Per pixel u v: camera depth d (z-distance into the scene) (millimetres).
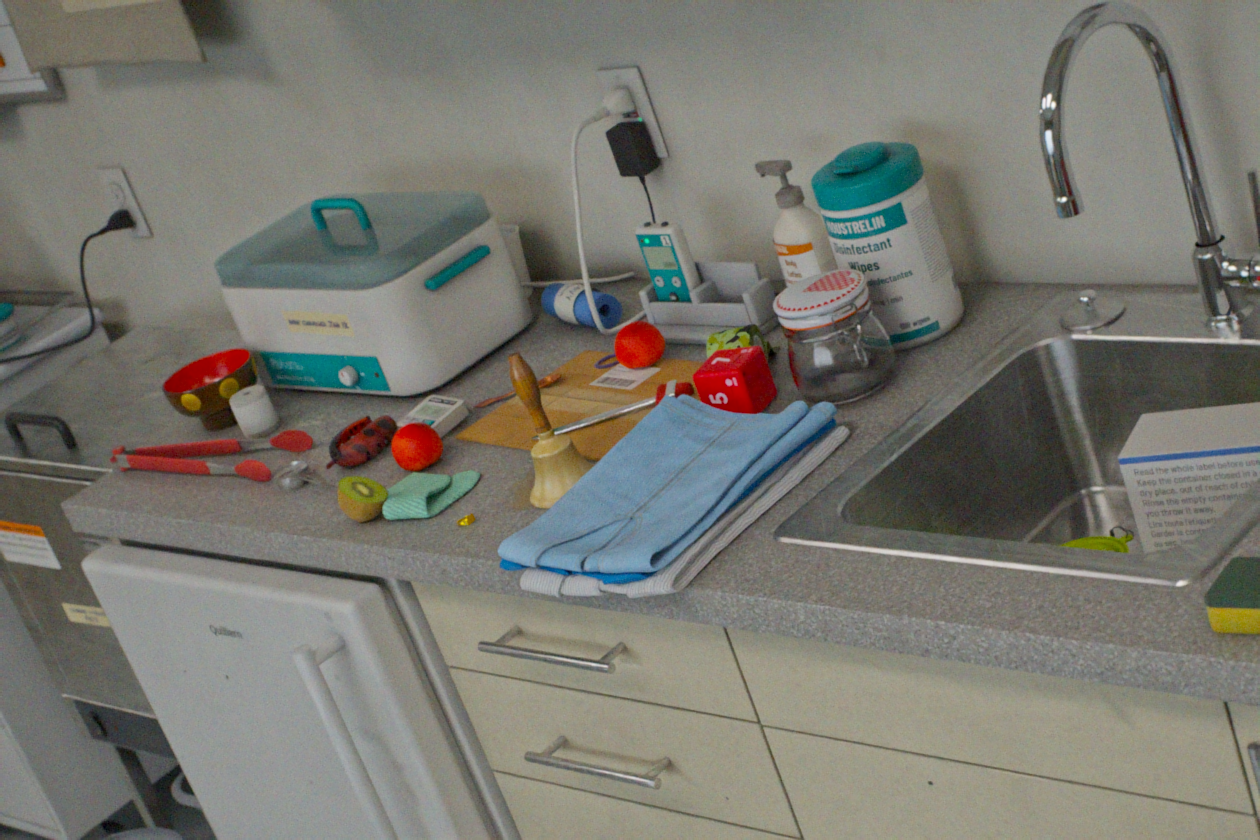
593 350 2930
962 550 2180
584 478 2474
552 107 3038
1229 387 2412
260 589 2780
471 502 2643
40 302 4159
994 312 2640
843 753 2349
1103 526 2511
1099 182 2546
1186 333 2432
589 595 2358
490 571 2501
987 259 2705
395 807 2842
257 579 2803
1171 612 1981
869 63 2662
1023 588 2093
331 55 3270
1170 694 2013
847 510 2353
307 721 2868
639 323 2797
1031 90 2538
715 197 2935
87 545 3383
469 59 3091
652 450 2505
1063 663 2015
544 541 2388
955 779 2258
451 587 2646
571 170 3079
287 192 3509
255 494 2870
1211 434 2272
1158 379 2466
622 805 2661
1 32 3741
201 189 3650
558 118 3042
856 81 2688
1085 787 2146
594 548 2368
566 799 2731
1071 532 2522
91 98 3710
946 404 2466
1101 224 2574
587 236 3129
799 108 2766
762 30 2738
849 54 2674
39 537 3469
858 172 2572
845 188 2544
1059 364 2535
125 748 3766
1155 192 2506
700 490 2396
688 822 2593
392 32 3161
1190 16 2364
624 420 2696
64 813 3984
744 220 2924
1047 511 2564
